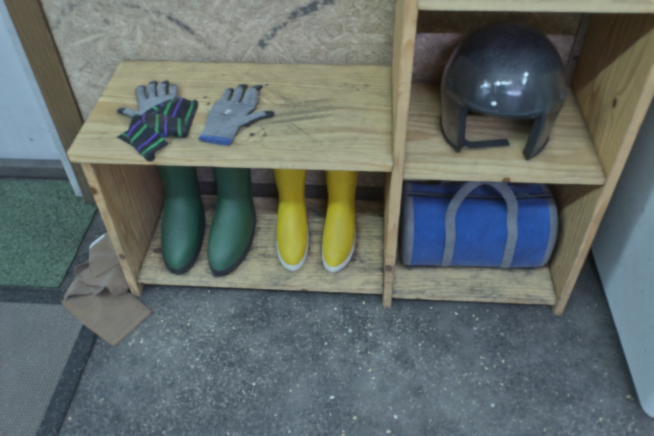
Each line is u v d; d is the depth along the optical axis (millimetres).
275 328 1496
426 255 1488
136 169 1515
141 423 1327
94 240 1720
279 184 1511
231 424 1321
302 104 1325
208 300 1561
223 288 1588
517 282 1518
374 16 1355
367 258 1574
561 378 1383
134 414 1343
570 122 1333
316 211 1701
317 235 1636
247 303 1552
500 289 1504
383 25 1368
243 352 1449
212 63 1453
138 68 1444
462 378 1388
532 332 1472
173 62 1460
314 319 1513
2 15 1439
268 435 1302
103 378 1408
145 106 1308
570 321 1493
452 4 976
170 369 1421
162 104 1304
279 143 1229
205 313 1533
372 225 1658
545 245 1449
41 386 1390
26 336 1488
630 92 1103
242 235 1548
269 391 1375
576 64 1402
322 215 1690
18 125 1810
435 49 1400
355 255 1582
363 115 1291
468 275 1537
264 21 1382
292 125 1271
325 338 1473
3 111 1778
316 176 1696
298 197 1543
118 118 1302
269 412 1339
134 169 1502
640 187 1324
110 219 1378
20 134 1834
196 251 1572
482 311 1519
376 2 1332
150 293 1582
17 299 1570
